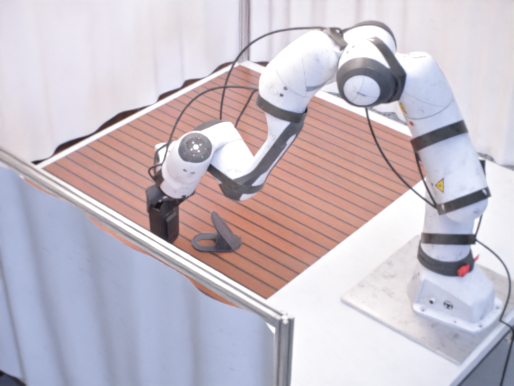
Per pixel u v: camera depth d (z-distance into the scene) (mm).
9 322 1884
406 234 2401
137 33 2764
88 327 1660
